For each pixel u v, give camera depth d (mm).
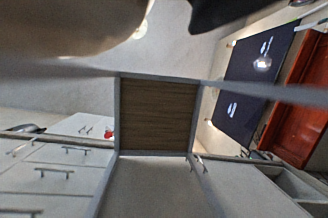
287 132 955
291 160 891
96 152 703
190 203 518
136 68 2263
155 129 693
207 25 342
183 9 2095
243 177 749
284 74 1073
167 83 631
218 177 705
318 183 773
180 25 2155
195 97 668
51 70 173
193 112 684
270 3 239
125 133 679
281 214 554
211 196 467
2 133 669
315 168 862
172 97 654
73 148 643
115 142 657
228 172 767
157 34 2153
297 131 895
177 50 2259
